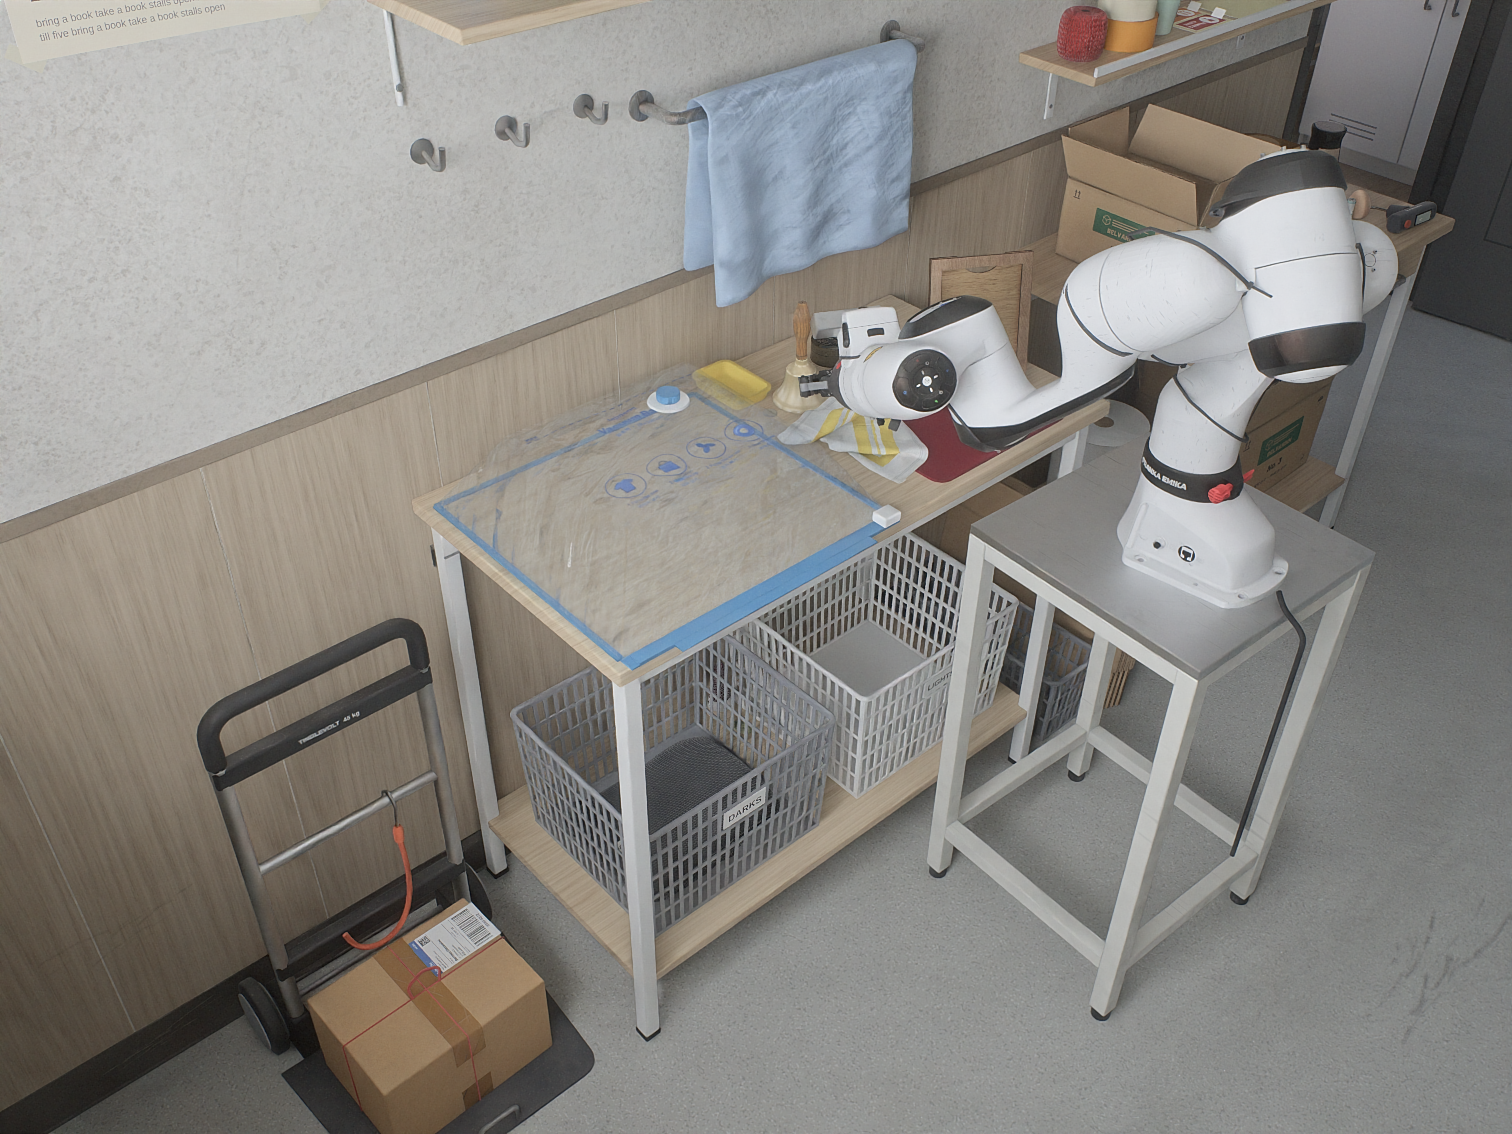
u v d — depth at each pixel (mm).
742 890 2123
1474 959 2210
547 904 2271
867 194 2020
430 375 1773
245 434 1635
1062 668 2685
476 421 1865
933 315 1573
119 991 1918
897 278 2329
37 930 1776
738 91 1799
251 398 1624
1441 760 2553
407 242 1666
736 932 2232
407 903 2001
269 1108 1983
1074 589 1780
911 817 2428
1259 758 2551
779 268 1995
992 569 1928
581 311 1892
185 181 1452
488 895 2187
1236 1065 2057
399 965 1976
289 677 1679
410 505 1857
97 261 1430
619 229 1877
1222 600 1753
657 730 2390
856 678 2495
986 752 2554
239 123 1462
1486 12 3513
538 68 1673
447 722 2104
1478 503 3197
